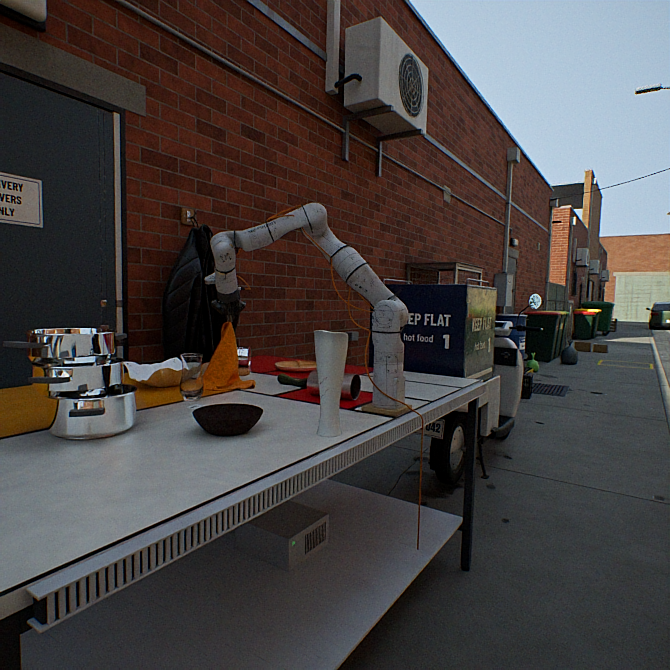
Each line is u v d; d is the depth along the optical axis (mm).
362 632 1400
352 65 3689
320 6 3589
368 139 4318
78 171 2159
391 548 1876
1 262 1924
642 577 2115
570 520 2654
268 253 3275
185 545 716
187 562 1746
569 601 1933
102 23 2203
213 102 2784
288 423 1293
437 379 2069
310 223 1514
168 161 2552
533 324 9755
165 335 2460
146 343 2510
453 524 2090
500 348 3750
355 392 1651
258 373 2121
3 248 1927
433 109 5527
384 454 3712
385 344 1416
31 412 1348
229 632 1388
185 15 2582
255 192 3129
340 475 3251
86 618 1434
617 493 3055
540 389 6595
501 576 2098
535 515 2707
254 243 1518
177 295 2425
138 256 2438
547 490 3072
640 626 1792
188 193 2676
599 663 1603
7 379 1970
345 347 1167
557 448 3965
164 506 770
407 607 1872
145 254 2471
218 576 1663
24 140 1966
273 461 992
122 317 2384
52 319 2105
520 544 2379
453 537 2434
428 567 2155
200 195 2748
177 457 1003
